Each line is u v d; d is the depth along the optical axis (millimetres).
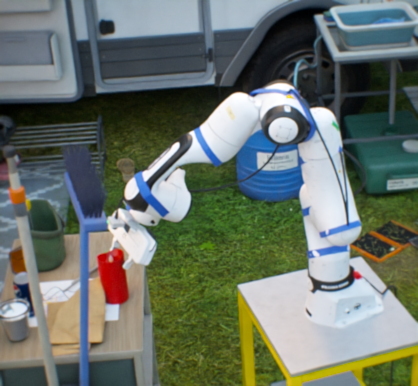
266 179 4464
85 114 5555
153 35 4679
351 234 2380
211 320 3750
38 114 5592
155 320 3771
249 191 4556
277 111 2229
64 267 2814
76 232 4397
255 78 4899
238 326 3706
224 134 2306
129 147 5132
